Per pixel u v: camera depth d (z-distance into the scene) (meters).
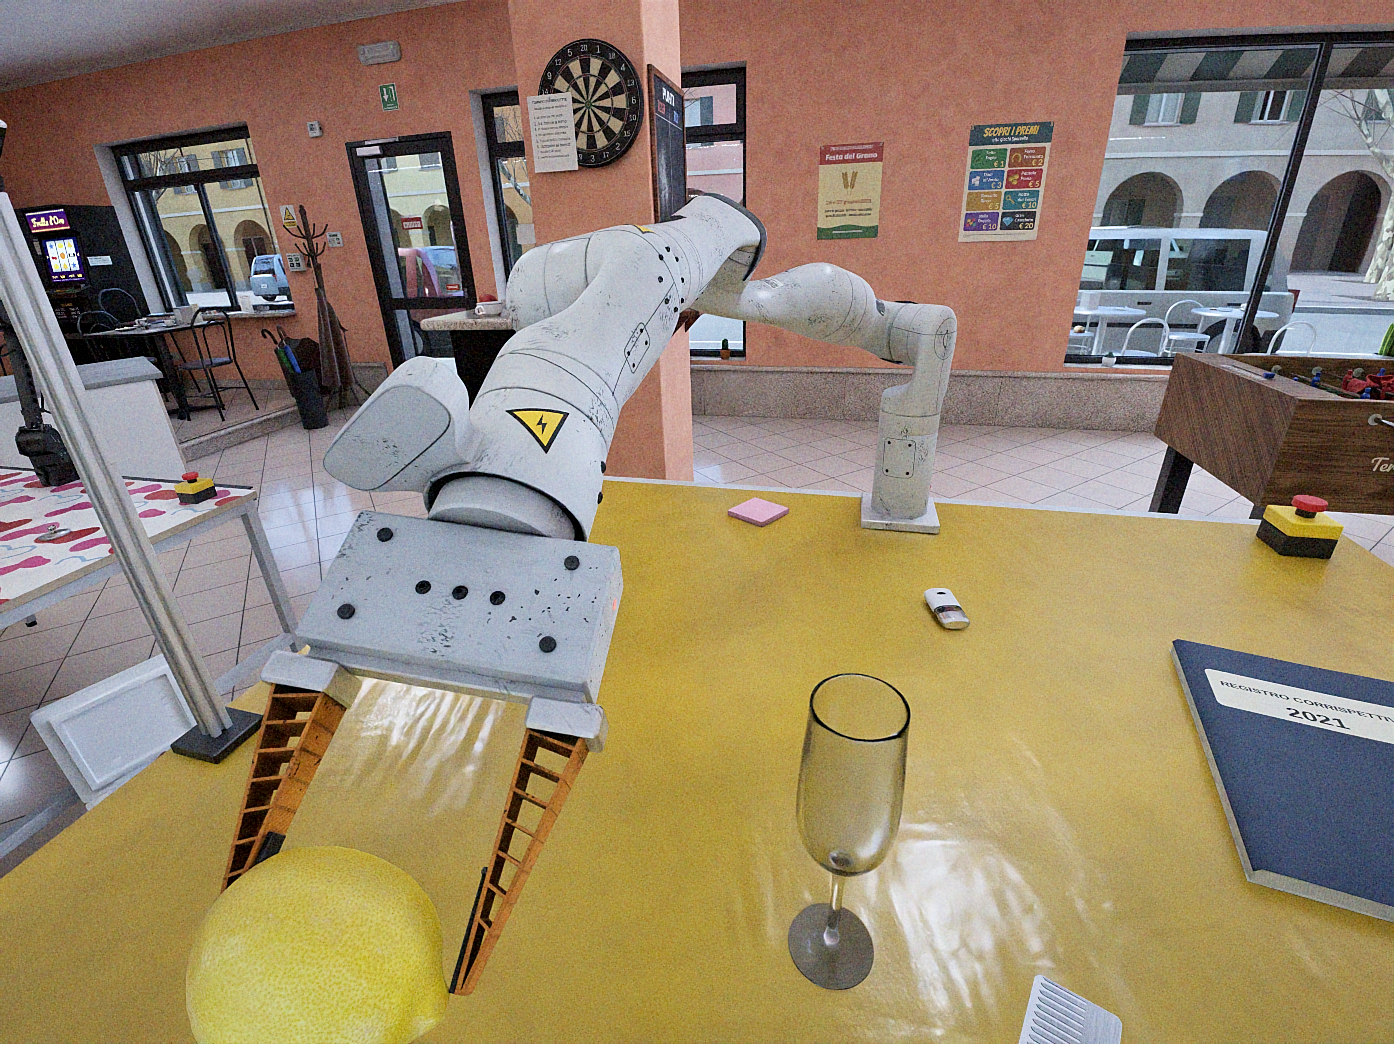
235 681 1.773
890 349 0.908
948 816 0.498
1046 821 0.489
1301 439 1.696
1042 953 0.397
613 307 0.312
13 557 1.420
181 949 0.412
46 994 0.382
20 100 5.321
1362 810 0.462
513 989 0.389
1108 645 0.695
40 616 2.486
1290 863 0.426
